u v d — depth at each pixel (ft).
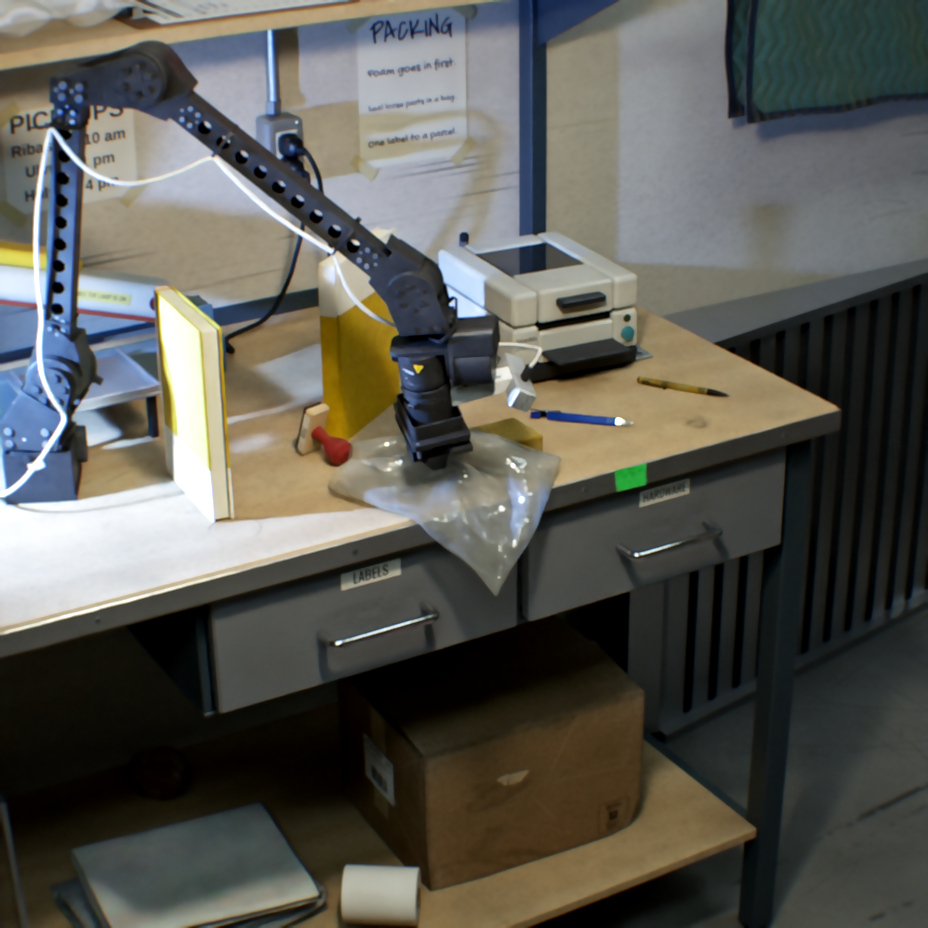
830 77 10.247
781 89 10.107
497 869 8.934
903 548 12.424
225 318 9.287
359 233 6.970
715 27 10.290
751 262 11.031
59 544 7.124
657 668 11.025
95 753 9.848
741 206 10.841
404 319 7.026
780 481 8.358
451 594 7.603
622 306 8.611
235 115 8.984
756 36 9.884
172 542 7.138
